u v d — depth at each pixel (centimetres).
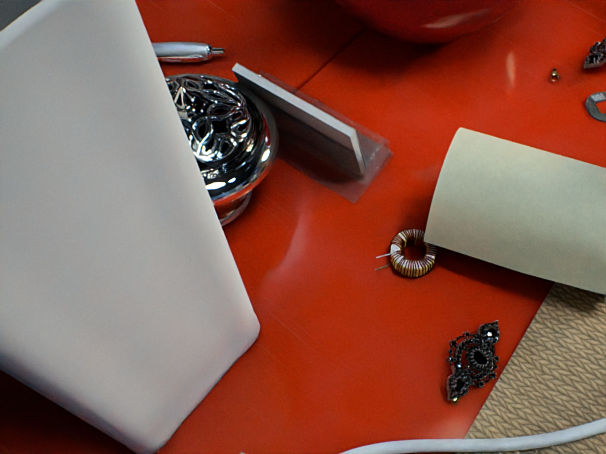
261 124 37.1
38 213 17.8
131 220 21.4
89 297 21.9
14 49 14.4
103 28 15.9
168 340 28.4
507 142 36.1
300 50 46.8
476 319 37.8
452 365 36.6
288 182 42.0
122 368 26.5
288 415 35.5
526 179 34.2
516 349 36.6
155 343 27.6
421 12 39.1
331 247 39.9
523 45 46.8
